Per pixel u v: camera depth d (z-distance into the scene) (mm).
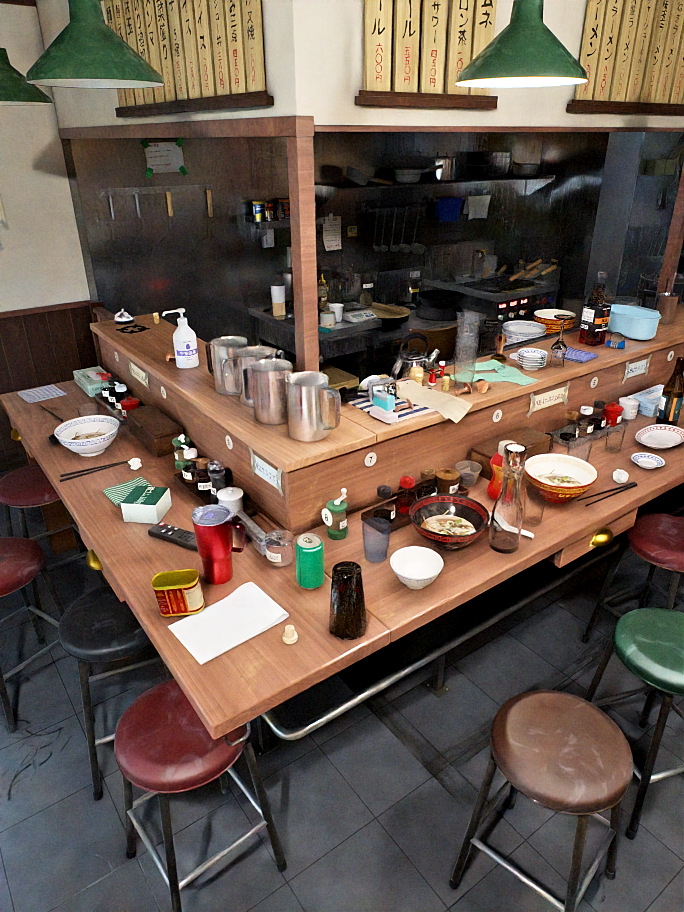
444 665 2370
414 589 1488
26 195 3131
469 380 2087
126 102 2302
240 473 1858
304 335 1749
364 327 3704
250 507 1796
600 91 2077
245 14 1543
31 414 2446
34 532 3186
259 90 1582
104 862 1731
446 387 1998
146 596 1470
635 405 2347
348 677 2319
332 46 1506
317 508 1708
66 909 1626
